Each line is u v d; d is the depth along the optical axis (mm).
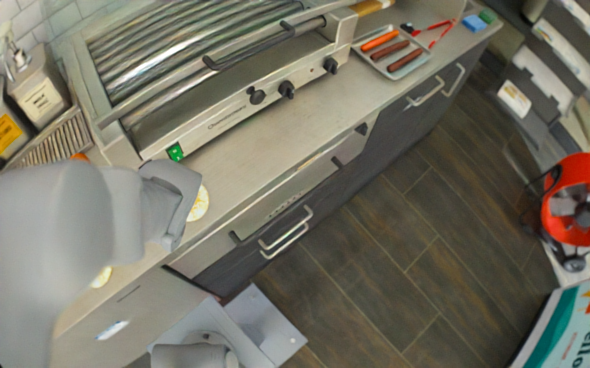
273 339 1282
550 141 2002
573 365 709
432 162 1780
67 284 109
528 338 1240
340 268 1467
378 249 1521
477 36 916
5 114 456
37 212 101
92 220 134
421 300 1409
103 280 471
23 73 456
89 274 126
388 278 1456
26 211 100
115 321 604
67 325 423
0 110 438
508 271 1489
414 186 1697
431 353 1282
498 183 1756
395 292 1425
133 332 764
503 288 1442
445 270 1485
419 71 774
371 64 754
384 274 1464
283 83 623
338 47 659
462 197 1689
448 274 1476
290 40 656
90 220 132
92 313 456
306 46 649
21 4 433
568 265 1441
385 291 1425
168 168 384
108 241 152
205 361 341
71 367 609
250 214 702
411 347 1298
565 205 1392
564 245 1578
